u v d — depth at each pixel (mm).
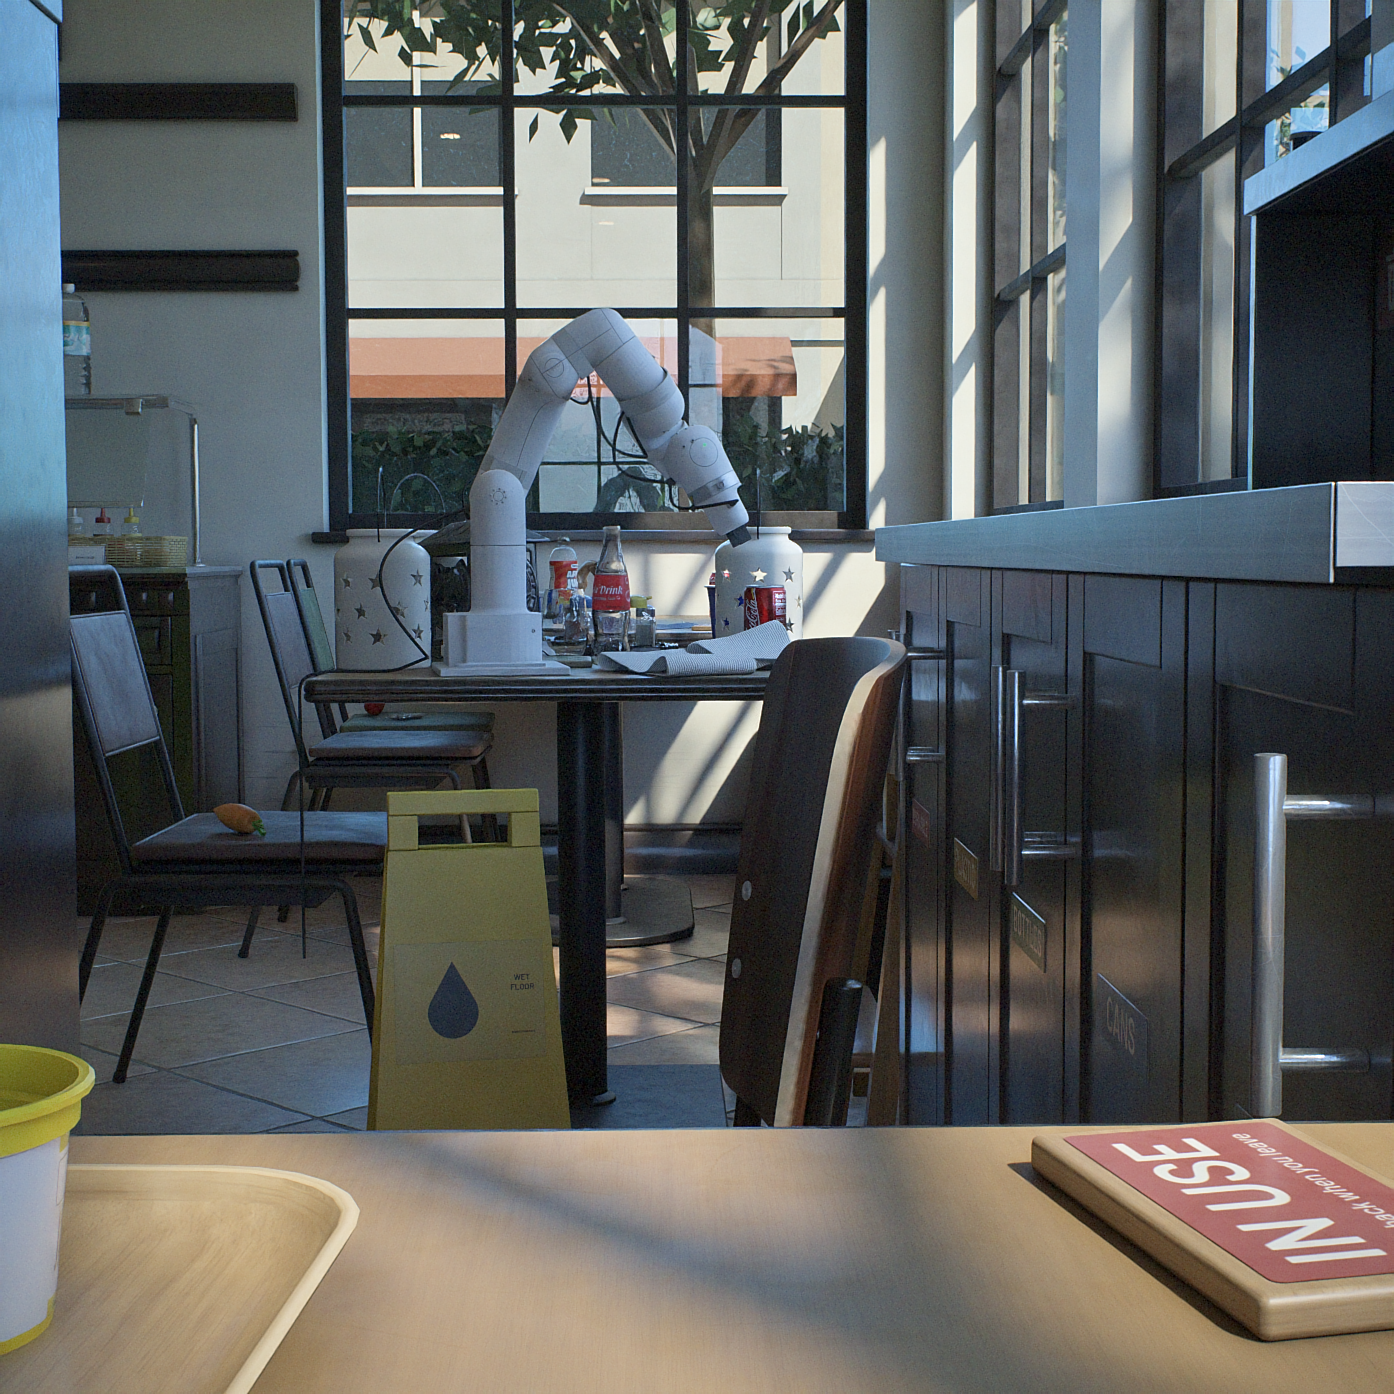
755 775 1306
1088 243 3796
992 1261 517
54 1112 451
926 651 1909
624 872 5762
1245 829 954
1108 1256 520
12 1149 440
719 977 4371
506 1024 2659
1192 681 1031
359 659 3098
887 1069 2361
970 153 5466
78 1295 484
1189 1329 471
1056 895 1381
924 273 5684
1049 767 1424
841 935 929
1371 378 2215
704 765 5766
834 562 5734
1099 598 1243
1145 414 3728
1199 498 914
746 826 1308
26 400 2321
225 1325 465
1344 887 818
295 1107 3363
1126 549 1054
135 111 5576
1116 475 3734
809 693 1241
